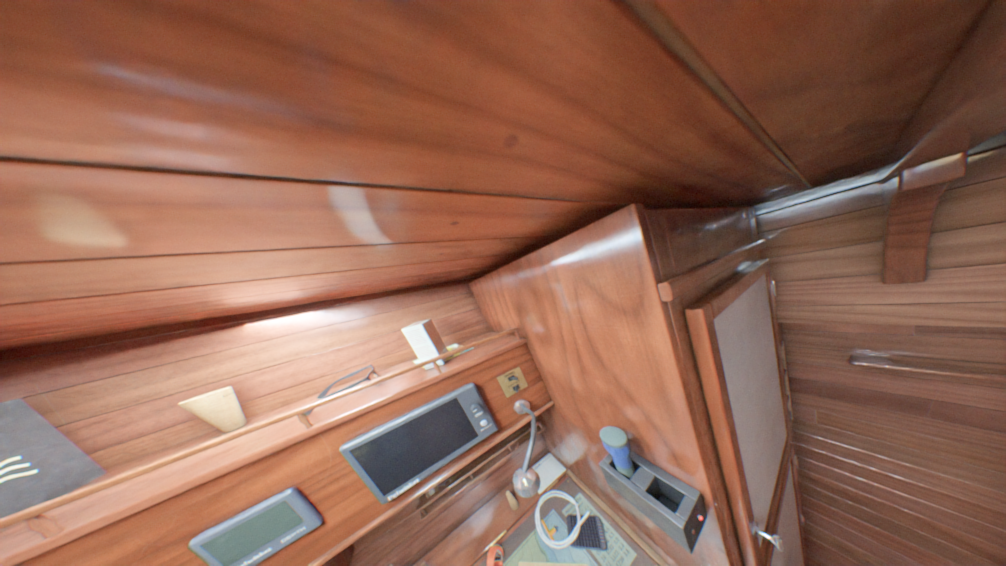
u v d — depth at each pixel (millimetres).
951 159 234
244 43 53
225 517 289
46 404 348
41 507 219
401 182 123
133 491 272
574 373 441
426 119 86
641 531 539
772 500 441
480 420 469
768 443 437
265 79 62
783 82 108
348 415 352
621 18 65
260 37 53
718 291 294
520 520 675
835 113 150
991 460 480
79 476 330
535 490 335
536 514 675
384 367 603
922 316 394
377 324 596
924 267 359
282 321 496
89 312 235
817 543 789
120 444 382
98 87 56
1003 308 338
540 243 390
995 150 297
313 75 63
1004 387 433
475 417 463
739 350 335
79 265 138
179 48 52
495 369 516
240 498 297
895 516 634
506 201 179
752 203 447
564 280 333
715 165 198
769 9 72
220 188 99
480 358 481
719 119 128
